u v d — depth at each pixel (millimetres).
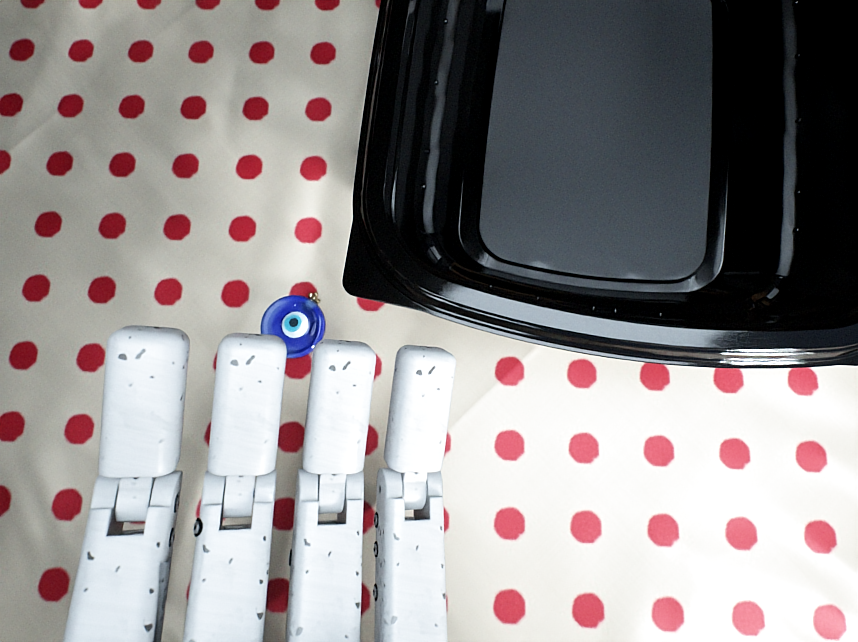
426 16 168
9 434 183
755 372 180
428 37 172
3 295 193
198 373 185
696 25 204
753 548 168
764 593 166
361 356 104
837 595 165
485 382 182
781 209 173
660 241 187
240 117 205
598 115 198
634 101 198
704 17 205
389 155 146
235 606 93
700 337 133
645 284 186
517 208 191
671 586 167
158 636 91
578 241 188
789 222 171
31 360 188
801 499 171
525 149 196
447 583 169
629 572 168
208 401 183
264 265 193
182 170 201
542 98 200
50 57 214
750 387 179
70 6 218
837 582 166
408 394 109
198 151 203
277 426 102
